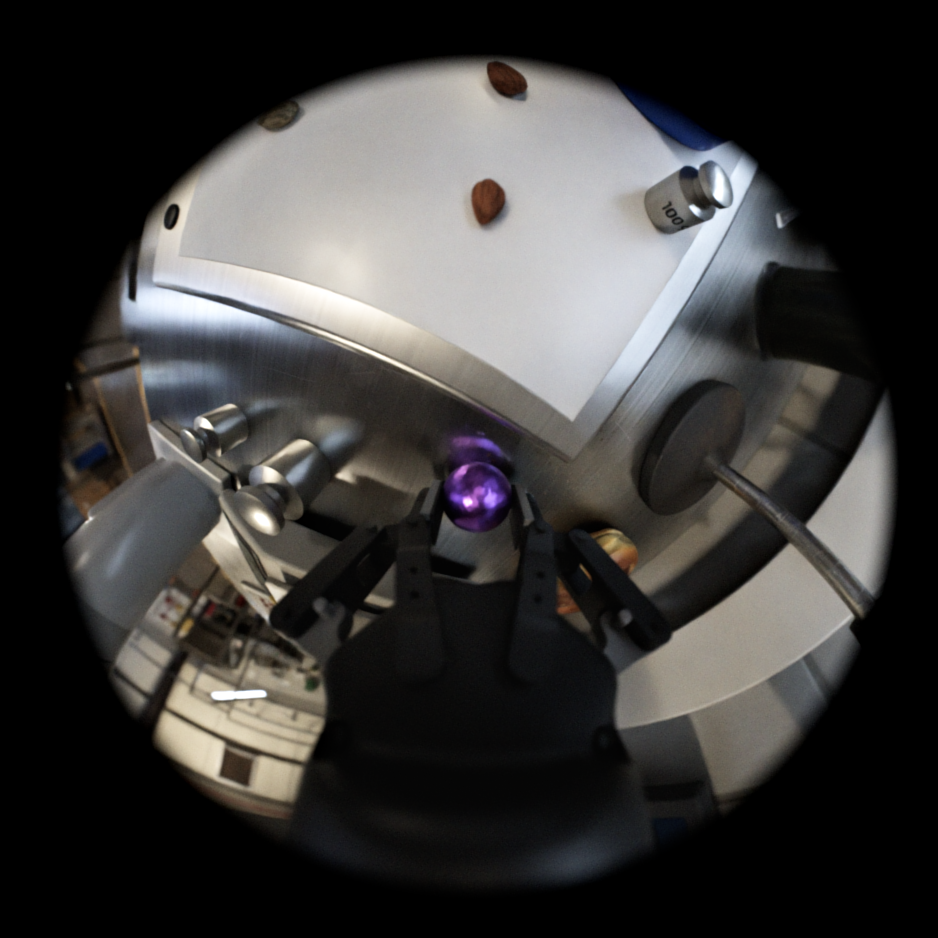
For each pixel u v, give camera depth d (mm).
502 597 59
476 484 102
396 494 143
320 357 86
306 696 3997
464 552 187
